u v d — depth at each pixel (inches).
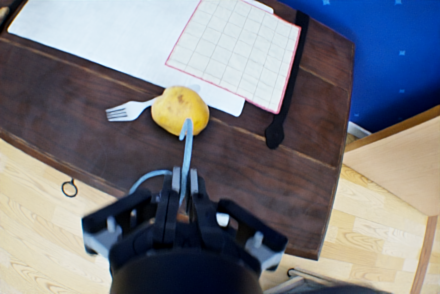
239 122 19.22
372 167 39.47
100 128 16.88
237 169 18.37
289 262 37.52
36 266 28.84
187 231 6.21
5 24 16.56
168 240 5.31
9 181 30.64
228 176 18.12
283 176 19.01
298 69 21.56
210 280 3.67
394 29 22.48
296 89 21.02
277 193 18.61
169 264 3.87
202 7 20.71
